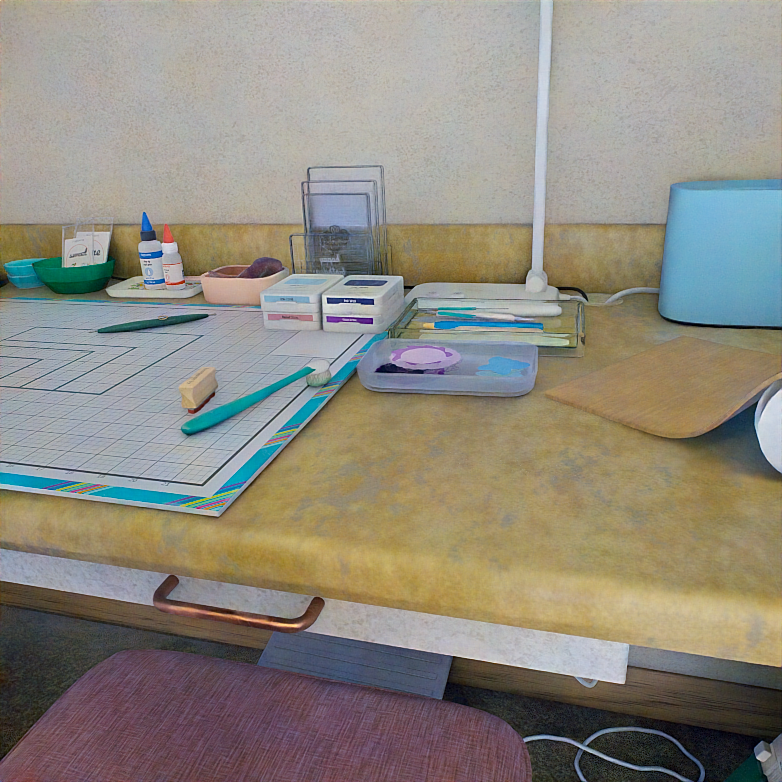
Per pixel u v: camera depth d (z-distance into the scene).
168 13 0.939
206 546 0.414
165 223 1.059
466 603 0.377
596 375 0.614
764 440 0.434
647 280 0.881
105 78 0.998
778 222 0.687
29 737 0.659
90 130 1.035
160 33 0.952
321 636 1.198
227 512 0.432
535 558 0.375
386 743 0.625
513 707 1.177
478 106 0.878
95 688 0.706
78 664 1.313
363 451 0.503
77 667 1.305
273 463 0.491
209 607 0.452
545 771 1.061
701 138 0.825
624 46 0.811
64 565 0.514
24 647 1.362
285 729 0.645
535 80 0.849
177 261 0.976
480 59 0.857
